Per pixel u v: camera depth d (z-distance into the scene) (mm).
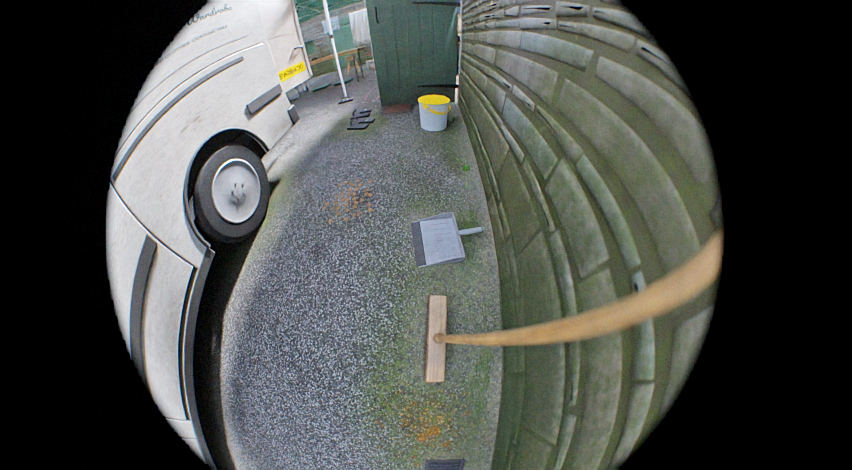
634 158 126
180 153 311
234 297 745
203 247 532
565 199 327
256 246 929
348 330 683
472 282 766
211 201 581
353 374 585
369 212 998
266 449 267
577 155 273
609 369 131
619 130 142
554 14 130
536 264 455
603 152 195
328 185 1147
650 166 97
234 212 760
